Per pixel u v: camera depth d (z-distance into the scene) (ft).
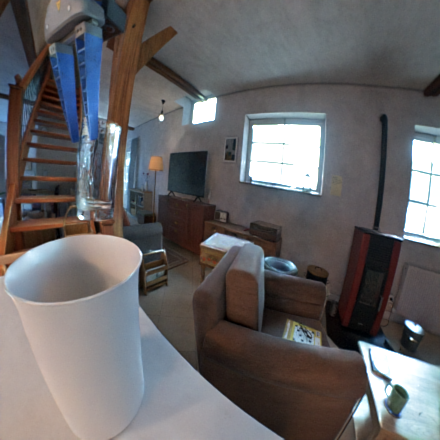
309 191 7.642
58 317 0.410
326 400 1.511
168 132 13.451
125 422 0.692
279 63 6.107
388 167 4.938
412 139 4.155
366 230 4.414
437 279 3.466
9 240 2.395
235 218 9.867
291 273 4.726
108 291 0.566
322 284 3.608
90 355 0.515
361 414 1.953
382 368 1.873
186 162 10.635
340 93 5.921
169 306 5.556
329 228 6.774
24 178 3.352
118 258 1.110
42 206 7.027
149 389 1.006
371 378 1.817
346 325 4.803
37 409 0.531
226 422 0.891
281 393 1.731
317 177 7.597
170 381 1.123
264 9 3.808
